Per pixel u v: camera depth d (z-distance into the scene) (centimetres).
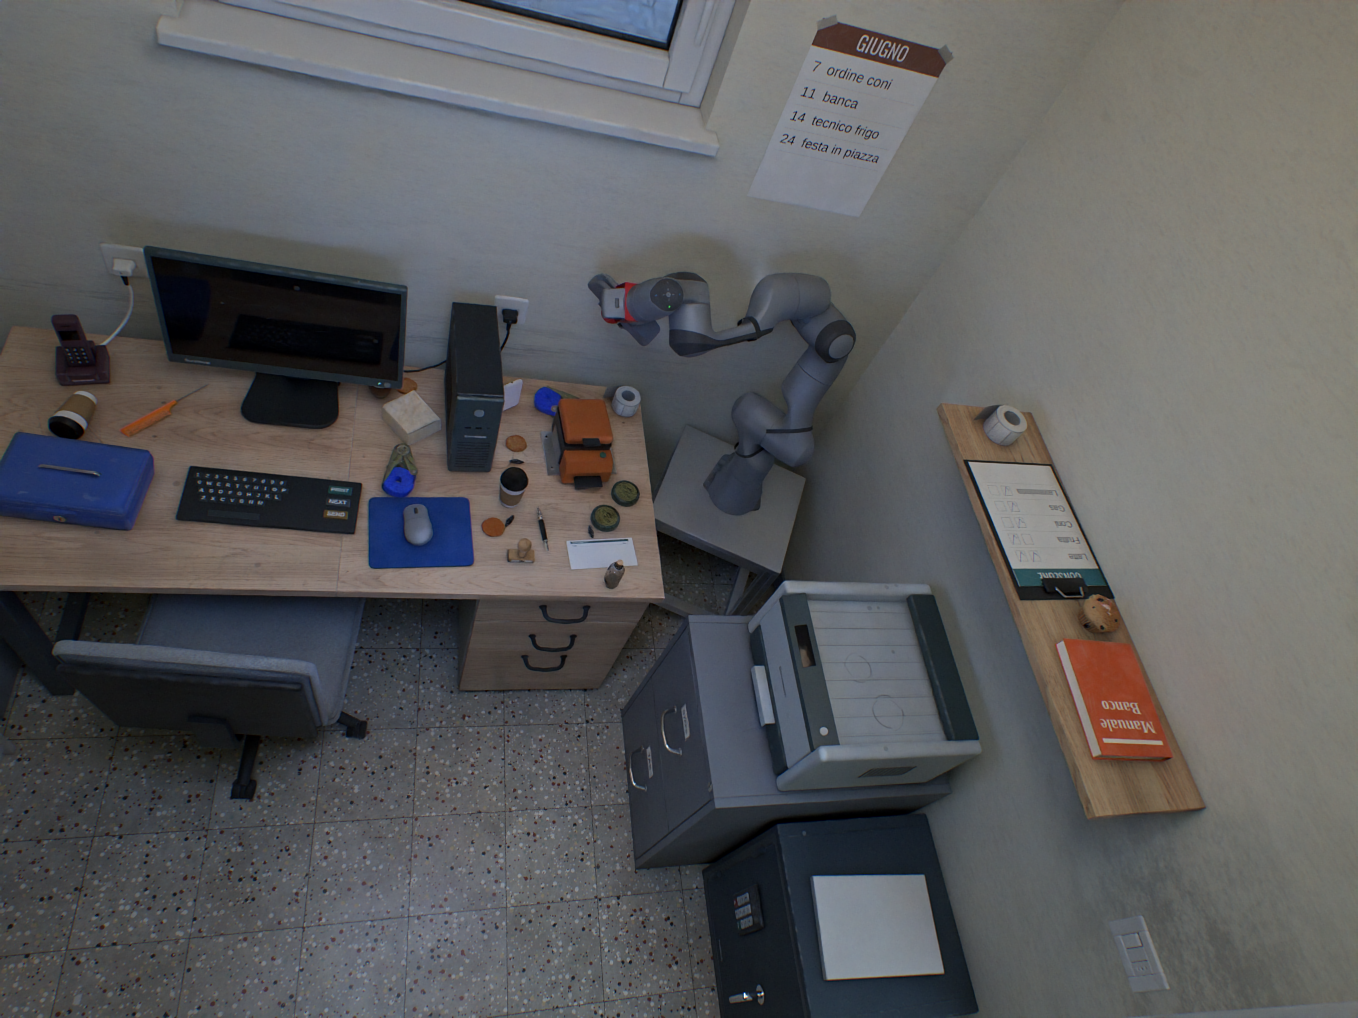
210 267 169.8
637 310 182.9
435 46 165.5
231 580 175.8
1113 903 158.2
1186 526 148.0
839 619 195.1
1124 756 140.2
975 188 202.8
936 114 184.2
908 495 230.7
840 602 197.9
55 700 219.1
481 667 234.9
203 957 199.2
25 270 188.4
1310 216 130.4
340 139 171.5
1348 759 120.8
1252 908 132.9
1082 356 173.4
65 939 193.4
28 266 187.6
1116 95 168.7
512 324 221.4
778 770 188.1
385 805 229.0
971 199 205.5
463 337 193.3
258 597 203.4
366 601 258.8
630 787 248.6
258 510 184.6
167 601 196.2
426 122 170.8
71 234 182.2
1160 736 143.2
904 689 189.8
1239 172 142.2
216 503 182.5
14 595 183.3
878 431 247.4
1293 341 131.8
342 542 187.9
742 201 197.3
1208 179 147.8
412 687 248.6
